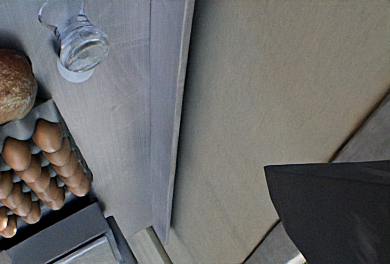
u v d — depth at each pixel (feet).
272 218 2.156
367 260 0.260
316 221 0.317
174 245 5.181
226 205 2.700
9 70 1.426
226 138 2.167
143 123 2.646
